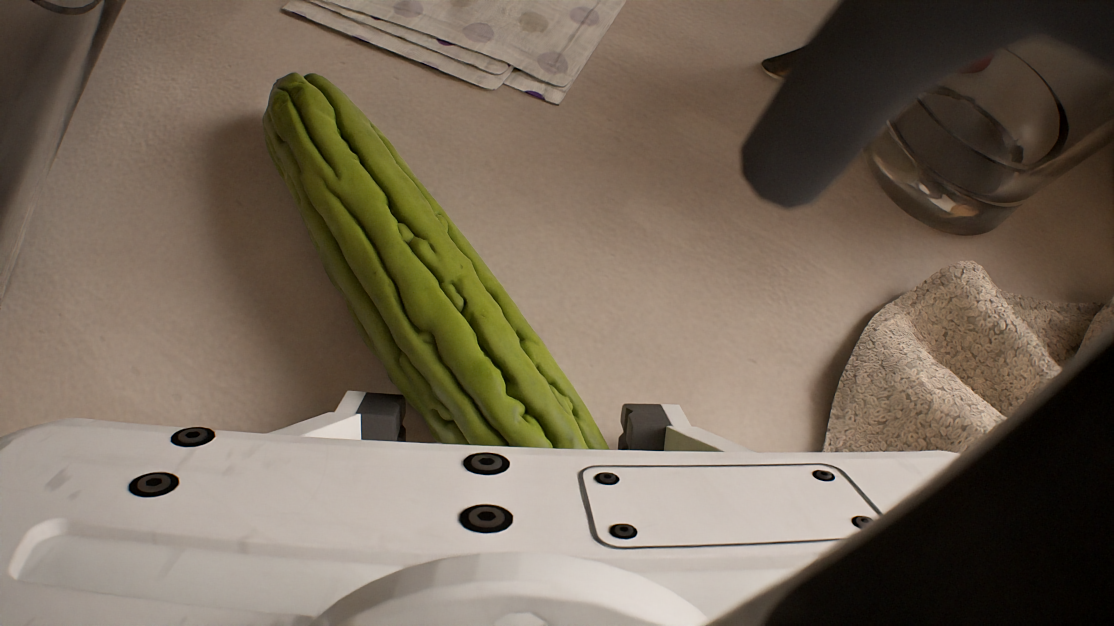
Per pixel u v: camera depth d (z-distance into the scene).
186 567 0.092
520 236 0.228
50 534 0.093
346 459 0.123
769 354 0.219
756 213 0.245
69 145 0.224
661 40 0.282
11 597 0.075
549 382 0.175
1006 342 0.204
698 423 0.205
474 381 0.164
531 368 0.169
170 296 0.203
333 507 0.108
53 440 0.116
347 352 0.202
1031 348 0.200
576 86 0.263
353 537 0.101
